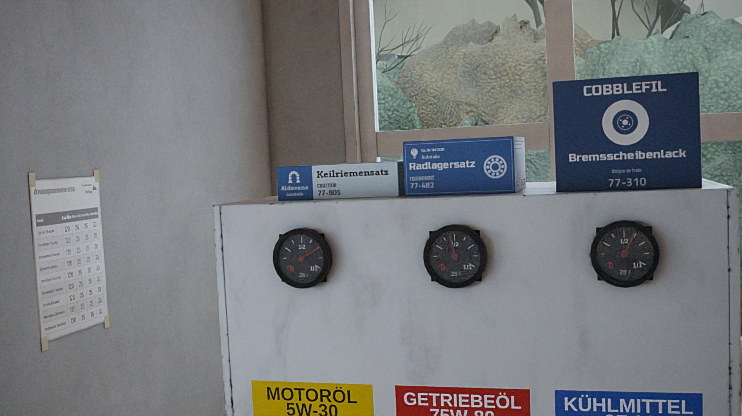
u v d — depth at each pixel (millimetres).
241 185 3191
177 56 2721
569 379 1121
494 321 1145
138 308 2443
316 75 3394
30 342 1964
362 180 1253
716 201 1051
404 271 1176
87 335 2191
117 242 2346
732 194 1044
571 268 1109
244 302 1251
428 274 1167
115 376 2312
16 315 1919
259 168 3368
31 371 1963
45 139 2044
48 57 2063
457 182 1206
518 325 1136
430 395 1178
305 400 1234
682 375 1078
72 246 2133
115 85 2358
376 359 1198
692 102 1081
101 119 2285
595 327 1106
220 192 3009
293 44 3412
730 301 1055
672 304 1075
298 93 3422
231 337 1262
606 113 1122
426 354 1176
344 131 3377
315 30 3381
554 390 1128
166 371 2590
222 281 1259
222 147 3036
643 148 1108
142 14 2511
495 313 1143
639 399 1096
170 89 2670
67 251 2111
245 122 3245
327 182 1267
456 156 1203
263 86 3433
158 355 2546
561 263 1113
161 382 2558
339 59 3361
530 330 1131
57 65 2098
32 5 2005
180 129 2729
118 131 2367
